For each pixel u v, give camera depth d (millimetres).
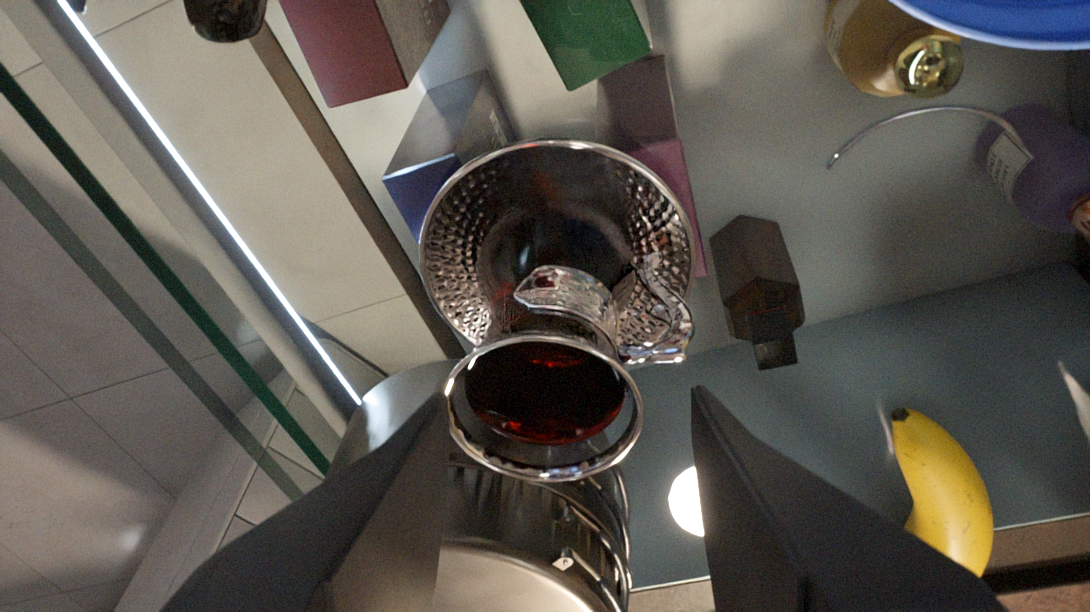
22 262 1441
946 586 91
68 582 2115
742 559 122
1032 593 423
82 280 1457
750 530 117
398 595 127
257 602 94
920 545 99
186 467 1775
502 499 283
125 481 1823
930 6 222
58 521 1942
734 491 126
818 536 102
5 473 1837
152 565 1276
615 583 313
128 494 1853
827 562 97
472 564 269
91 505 1891
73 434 1732
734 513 126
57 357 1587
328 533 109
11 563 2077
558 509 293
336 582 100
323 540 107
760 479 119
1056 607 429
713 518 143
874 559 97
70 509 1907
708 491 146
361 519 113
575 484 303
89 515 1917
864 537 102
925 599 88
